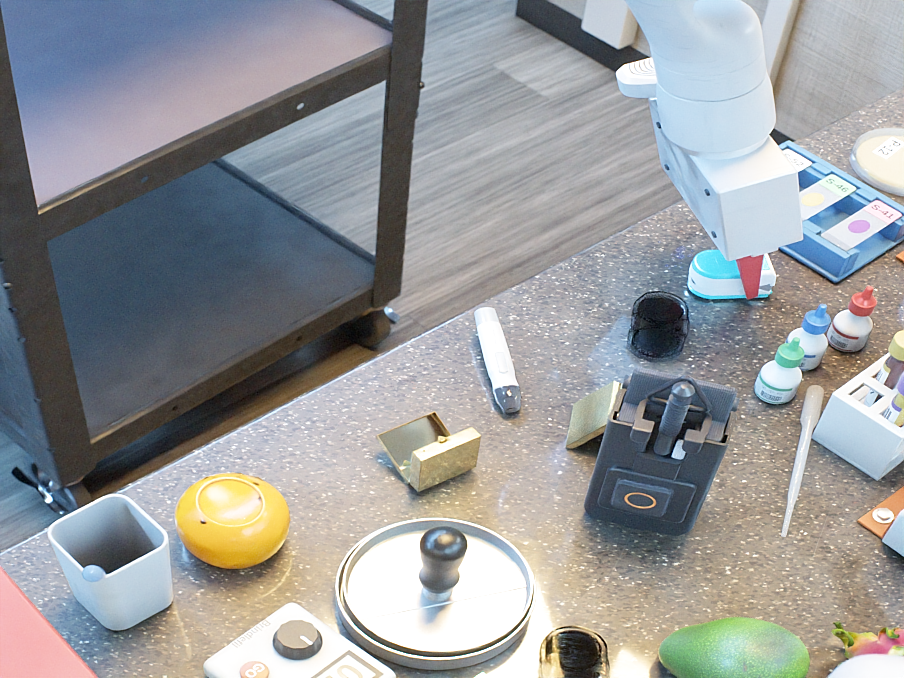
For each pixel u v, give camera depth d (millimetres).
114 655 936
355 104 2702
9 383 1958
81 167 1586
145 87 1688
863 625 987
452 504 1039
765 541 1032
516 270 2430
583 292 1190
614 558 1015
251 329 2054
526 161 2620
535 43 2868
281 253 2160
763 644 886
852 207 1257
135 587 908
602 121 2712
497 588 975
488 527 1027
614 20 2671
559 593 993
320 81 1703
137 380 1977
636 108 2746
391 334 2316
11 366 1726
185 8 1802
